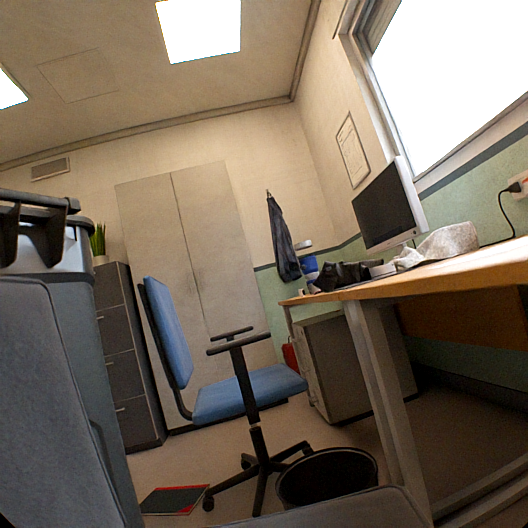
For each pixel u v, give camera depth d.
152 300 1.127
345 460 0.878
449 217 1.446
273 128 3.124
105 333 2.105
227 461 1.623
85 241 0.976
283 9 2.111
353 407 1.708
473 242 1.008
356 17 1.807
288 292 2.869
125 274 2.308
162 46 2.150
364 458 0.827
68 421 0.409
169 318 1.255
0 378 0.332
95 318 0.940
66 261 0.886
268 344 2.338
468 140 1.190
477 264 0.386
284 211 2.992
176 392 1.248
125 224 2.388
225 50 2.332
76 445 0.404
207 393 1.322
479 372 1.466
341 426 1.687
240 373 1.060
